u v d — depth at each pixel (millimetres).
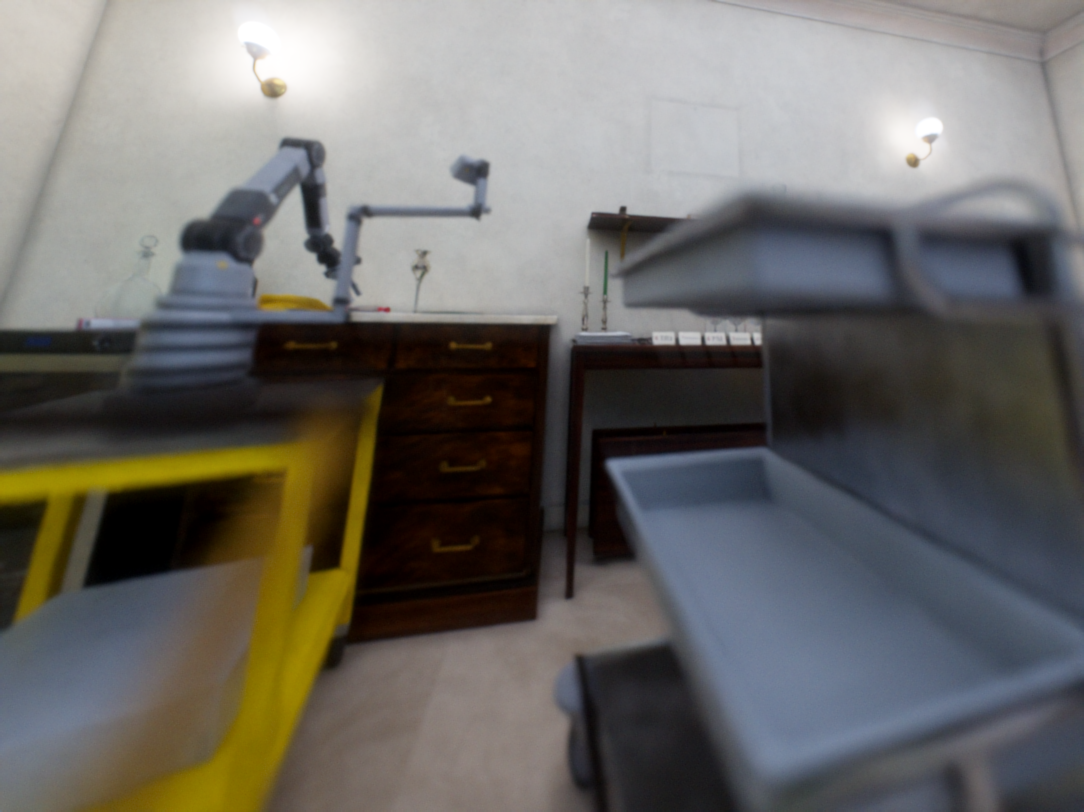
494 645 1014
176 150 1572
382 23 1848
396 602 1049
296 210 1618
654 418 1745
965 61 2607
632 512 615
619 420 1713
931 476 560
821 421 776
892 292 398
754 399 1855
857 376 698
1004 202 2428
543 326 1290
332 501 1069
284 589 551
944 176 2371
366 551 1062
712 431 1618
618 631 1067
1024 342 465
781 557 658
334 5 1819
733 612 532
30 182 1427
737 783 327
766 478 894
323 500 145
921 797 307
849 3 2408
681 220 1702
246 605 114
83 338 992
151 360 679
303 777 719
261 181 895
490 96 1886
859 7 2423
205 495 1017
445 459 1142
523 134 1882
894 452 618
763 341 987
